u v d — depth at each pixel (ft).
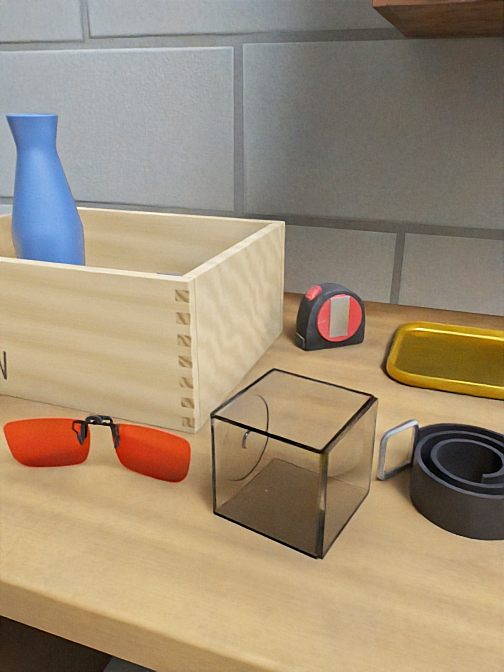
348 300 1.989
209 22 2.376
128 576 1.070
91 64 2.620
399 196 2.365
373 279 2.528
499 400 1.702
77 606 1.019
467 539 1.162
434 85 2.176
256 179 2.548
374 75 2.234
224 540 1.158
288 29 2.282
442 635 0.953
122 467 1.389
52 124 1.784
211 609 1.001
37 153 1.786
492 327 2.252
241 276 1.702
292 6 2.247
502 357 1.964
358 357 1.987
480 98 2.139
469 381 1.796
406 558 1.113
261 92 2.405
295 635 0.952
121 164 2.752
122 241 2.272
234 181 2.592
